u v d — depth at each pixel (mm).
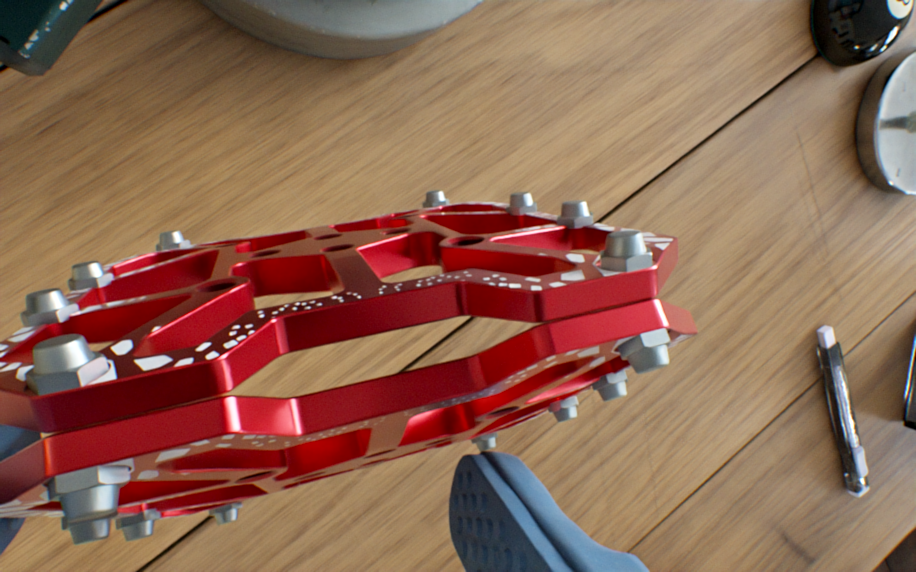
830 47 328
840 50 327
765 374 371
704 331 346
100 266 110
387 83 255
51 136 217
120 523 107
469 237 100
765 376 371
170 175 233
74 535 86
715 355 353
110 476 60
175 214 236
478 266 93
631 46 293
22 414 60
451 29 261
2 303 221
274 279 103
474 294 78
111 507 60
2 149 212
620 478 345
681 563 377
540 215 125
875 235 382
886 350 408
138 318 87
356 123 254
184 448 62
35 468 60
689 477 365
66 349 59
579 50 284
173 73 226
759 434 381
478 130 274
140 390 61
